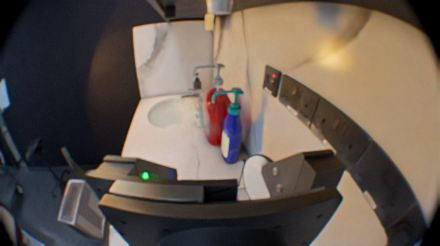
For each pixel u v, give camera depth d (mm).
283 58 371
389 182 111
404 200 67
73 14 515
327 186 68
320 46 235
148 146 736
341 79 209
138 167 80
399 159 98
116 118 1229
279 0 267
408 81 66
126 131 1338
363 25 114
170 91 1227
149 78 1110
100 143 1323
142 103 1119
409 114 76
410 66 53
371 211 139
